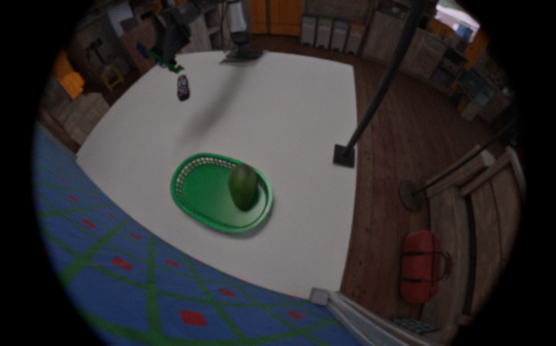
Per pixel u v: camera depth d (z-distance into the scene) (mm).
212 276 224
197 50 1659
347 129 460
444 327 331
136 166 405
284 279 272
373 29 1714
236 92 561
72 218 94
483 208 479
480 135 1463
